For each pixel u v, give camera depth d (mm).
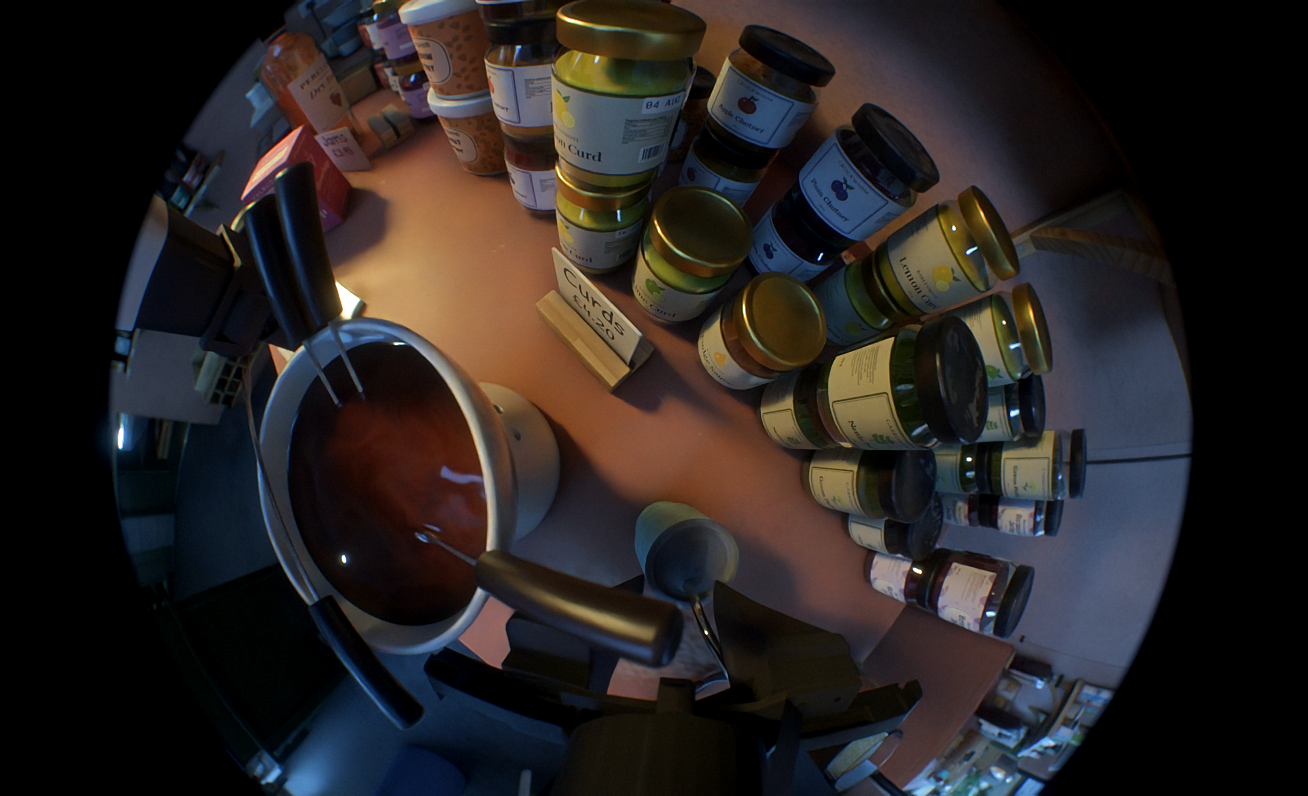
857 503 189
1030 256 135
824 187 148
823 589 256
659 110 96
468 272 224
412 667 909
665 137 117
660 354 246
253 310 89
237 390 702
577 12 55
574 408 231
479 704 66
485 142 188
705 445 246
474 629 200
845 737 54
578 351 208
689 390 247
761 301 169
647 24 58
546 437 201
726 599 124
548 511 209
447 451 92
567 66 80
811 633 78
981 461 191
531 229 236
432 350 78
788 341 170
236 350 85
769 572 247
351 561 80
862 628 262
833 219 161
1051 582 232
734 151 179
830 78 103
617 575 225
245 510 748
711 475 245
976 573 142
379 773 641
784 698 61
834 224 164
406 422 90
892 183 128
